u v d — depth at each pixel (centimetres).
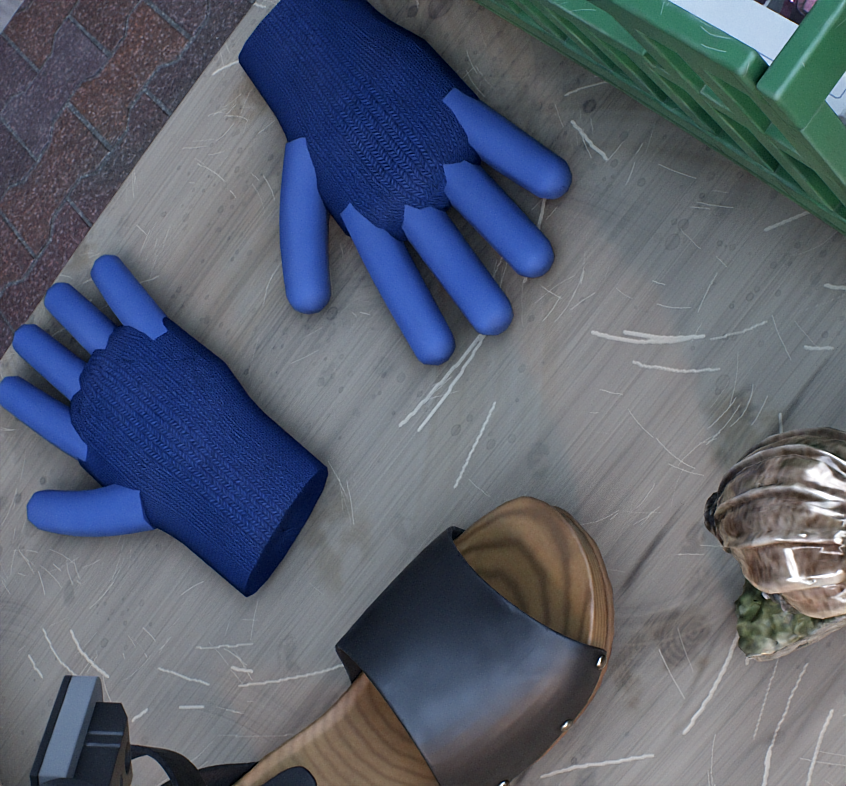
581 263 61.7
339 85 69.3
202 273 74.1
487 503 61.3
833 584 42.6
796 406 54.7
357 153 67.5
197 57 211.4
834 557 42.2
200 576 69.0
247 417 67.9
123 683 70.1
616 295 60.4
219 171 75.3
